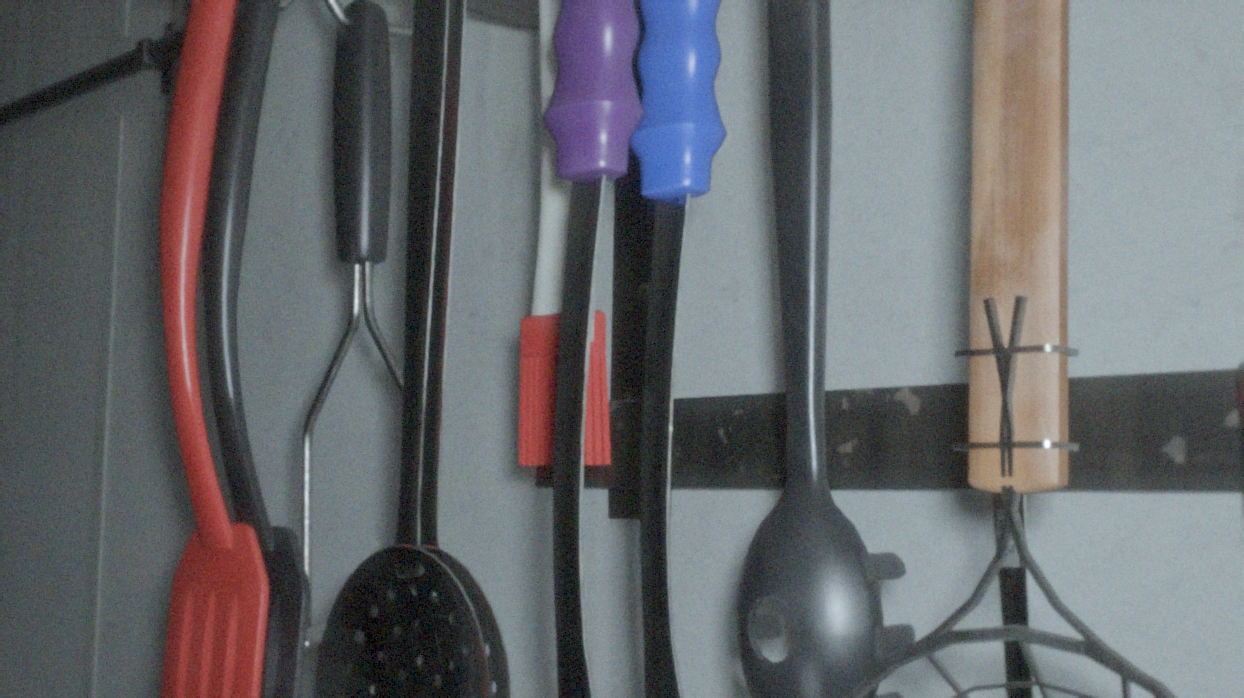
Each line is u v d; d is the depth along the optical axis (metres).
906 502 0.831
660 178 0.522
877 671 0.446
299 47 1.315
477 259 1.116
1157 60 0.746
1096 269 0.760
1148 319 0.739
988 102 0.434
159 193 1.478
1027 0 0.428
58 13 1.680
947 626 0.431
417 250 0.620
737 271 0.932
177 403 0.700
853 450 0.813
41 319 1.651
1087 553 0.752
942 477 0.772
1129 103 0.754
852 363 0.864
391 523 1.167
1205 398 0.677
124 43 1.558
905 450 0.789
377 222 0.758
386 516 1.172
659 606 0.511
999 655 0.783
